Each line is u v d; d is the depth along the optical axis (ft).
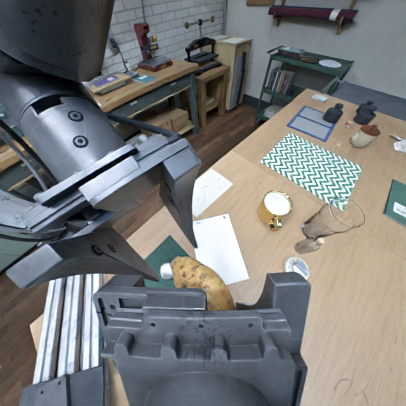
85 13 0.177
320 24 4.344
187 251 1.449
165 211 1.686
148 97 4.252
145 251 1.470
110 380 0.979
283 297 0.225
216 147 6.470
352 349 0.977
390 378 0.879
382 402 0.828
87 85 3.752
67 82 0.271
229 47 5.468
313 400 0.866
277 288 0.222
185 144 0.248
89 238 0.286
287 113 2.564
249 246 1.434
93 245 0.271
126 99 3.740
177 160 0.244
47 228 0.202
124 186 0.217
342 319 1.075
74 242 0.230
